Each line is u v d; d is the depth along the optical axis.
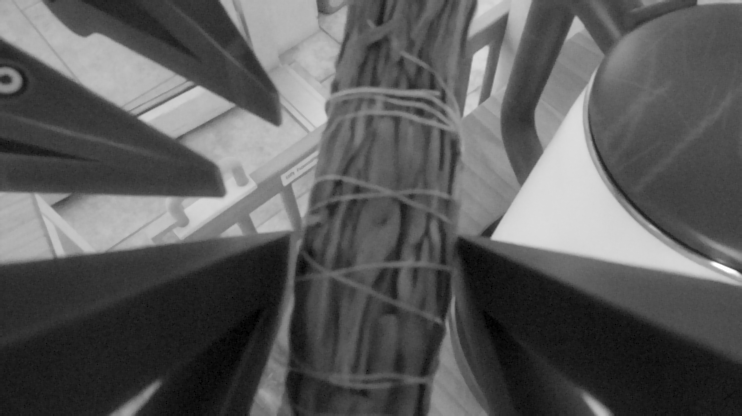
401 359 0.083
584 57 0.503
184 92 1.521
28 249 0.639
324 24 1.831
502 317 0.076
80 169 0.103
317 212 0.093
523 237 0.265
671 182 0.180
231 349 0.080
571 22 0.294
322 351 0.084
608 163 0.190
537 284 0.063
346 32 0.109
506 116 0.366
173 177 0.100
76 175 0.104
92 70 1.767
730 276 0.175
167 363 0.054
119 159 0.096
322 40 1.796
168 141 0.095
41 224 0.656
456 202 0.096
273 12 1.637
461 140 0.100
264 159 1.577
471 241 0.091
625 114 0.195
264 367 0.089
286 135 1.615
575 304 0.054
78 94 0.092
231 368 0.077
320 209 0.093
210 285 0.064
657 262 0.190
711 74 0.198
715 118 0.188
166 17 0.107
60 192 0.109
